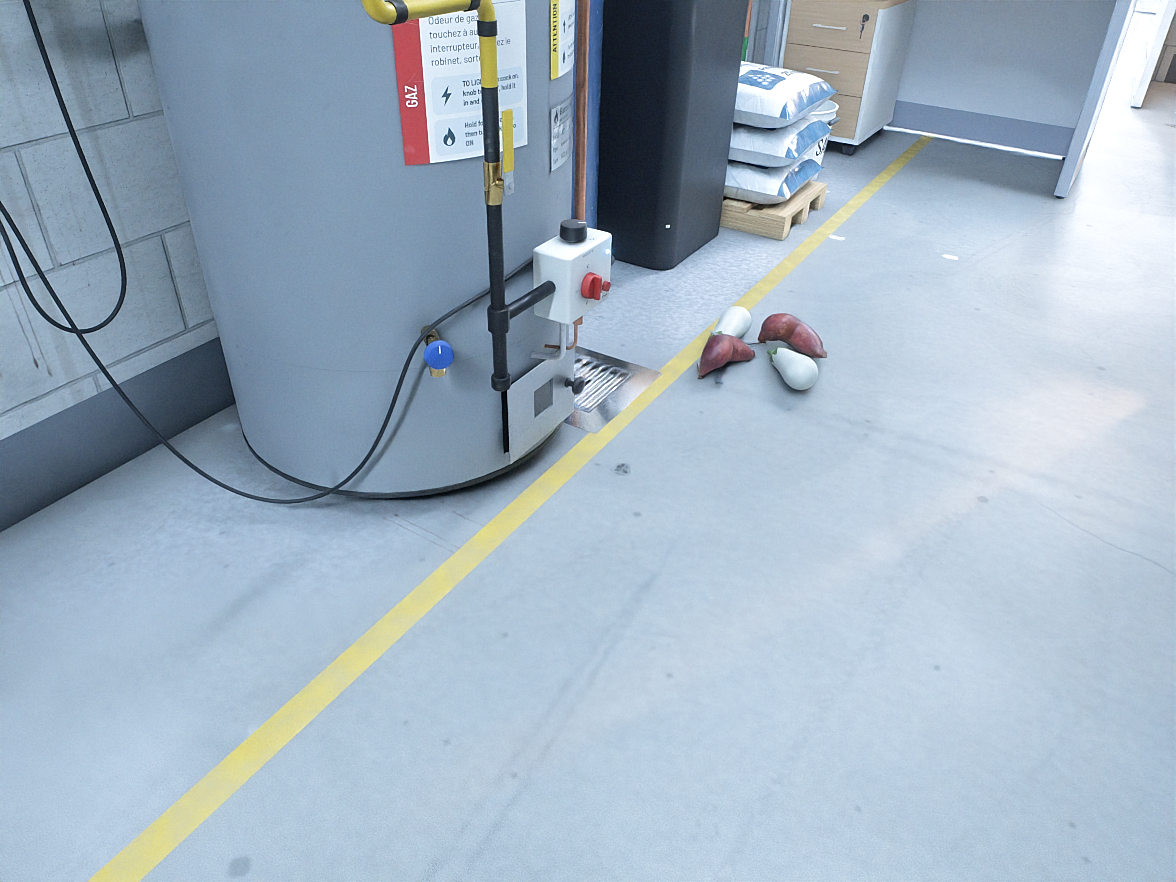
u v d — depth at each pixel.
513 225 1.305
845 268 2.472
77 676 1.195
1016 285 2.405
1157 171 3.396
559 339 1.557
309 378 1.352
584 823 1.033
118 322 1.510
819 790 1.077
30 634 1.257
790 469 1.648
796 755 1.119
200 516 1.491
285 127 1.120
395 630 1.283
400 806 1.046
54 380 1.442
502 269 1.175
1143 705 1.195
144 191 1.473
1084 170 3.371
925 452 1.706
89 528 1.457
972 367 2.001
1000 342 2.111
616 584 1.377
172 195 1.521
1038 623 1.324
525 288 1.385
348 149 1.134
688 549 1.450
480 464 1.500
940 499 1.580
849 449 1.708
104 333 1.493
